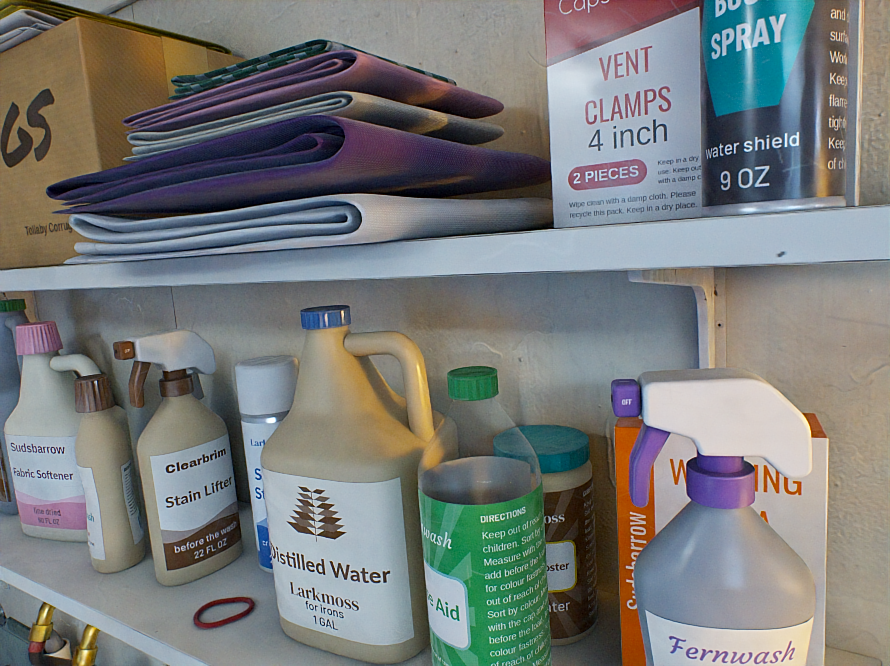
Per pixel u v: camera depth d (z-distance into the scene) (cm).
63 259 57.5
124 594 64.0
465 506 38.7
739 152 26.0
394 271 35.0
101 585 66.1
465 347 62.3
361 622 49.8
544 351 57.7
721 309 48.8
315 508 49.9
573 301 55.4
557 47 37.3
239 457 84.6
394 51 61.0
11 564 72.3
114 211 46.1
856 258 23.4
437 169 37.4
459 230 39.2
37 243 59.6
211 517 66.4
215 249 36.7
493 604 39.5
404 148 33.5
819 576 39.9
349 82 36.5
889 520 45.3
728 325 48.9
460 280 61.3
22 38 54.7
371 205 31.6
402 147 33.3
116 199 40.8
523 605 40.1
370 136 31.2
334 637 51.4
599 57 36.0
